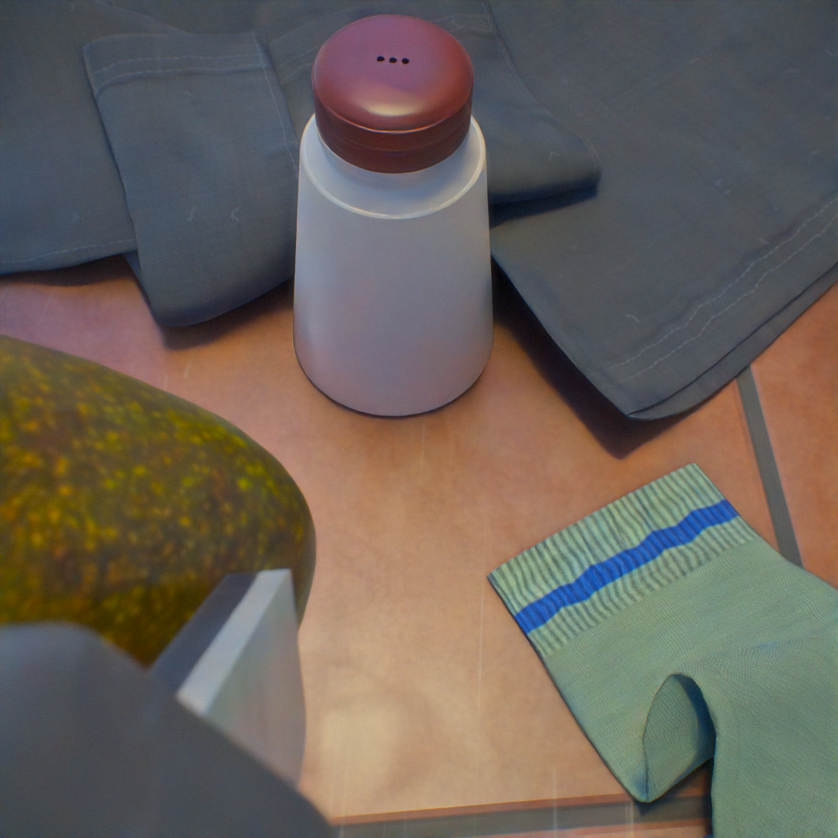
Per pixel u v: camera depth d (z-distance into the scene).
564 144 0.407
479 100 0.419
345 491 0.363
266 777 0.082
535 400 0.380
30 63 0.420
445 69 0.297
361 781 0.321
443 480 0.365
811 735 0.316
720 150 0.430
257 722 0.116
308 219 0.327
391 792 0.319
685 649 0.338
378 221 0.311
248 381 0.381
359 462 0.368
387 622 0.343
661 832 0.316
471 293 0.347
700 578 0.349
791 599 0.347
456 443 0.372
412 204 0.310
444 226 0.317
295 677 0.143
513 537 0.357
